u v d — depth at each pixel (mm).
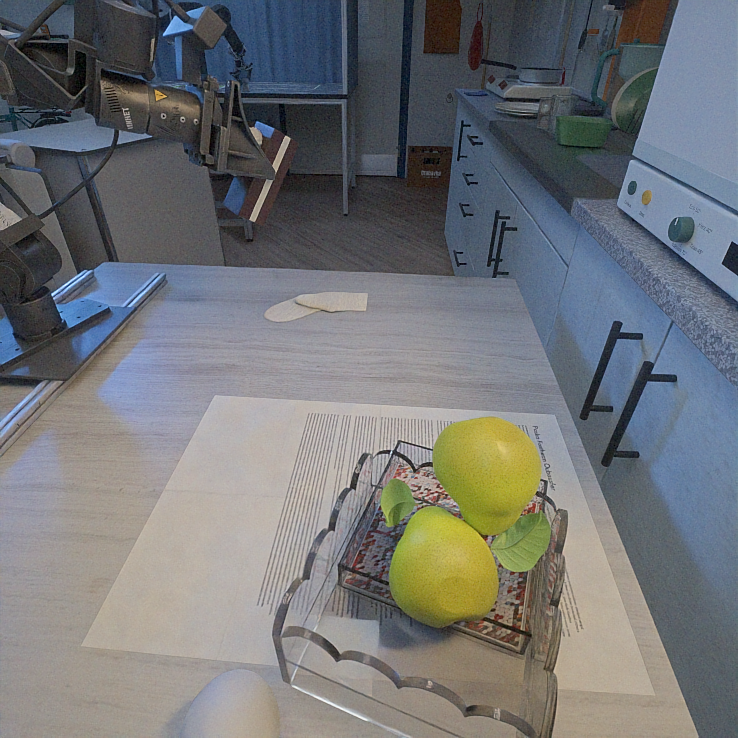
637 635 384
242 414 601
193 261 1546
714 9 521
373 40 3757
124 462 532
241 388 645
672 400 555
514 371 685
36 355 657
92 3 449
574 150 1214
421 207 3645
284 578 422
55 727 326
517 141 1245
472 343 745
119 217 1254
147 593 408
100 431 572
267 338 749
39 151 1179
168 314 808
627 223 712
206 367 683
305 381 659
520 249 1220
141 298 817
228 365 688
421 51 3796
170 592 409
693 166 554
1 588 408
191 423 586
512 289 904
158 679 353
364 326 783
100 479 511
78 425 580
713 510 478
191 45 517
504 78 2246
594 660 368
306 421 592
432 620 338
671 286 534
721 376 474
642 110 1293
